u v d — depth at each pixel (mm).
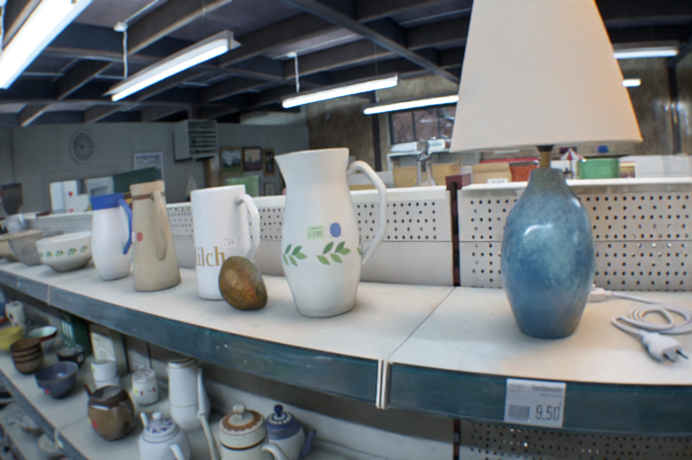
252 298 674
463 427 739
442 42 4147
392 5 3200
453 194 750
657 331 406
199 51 2656
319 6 2945
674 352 344
